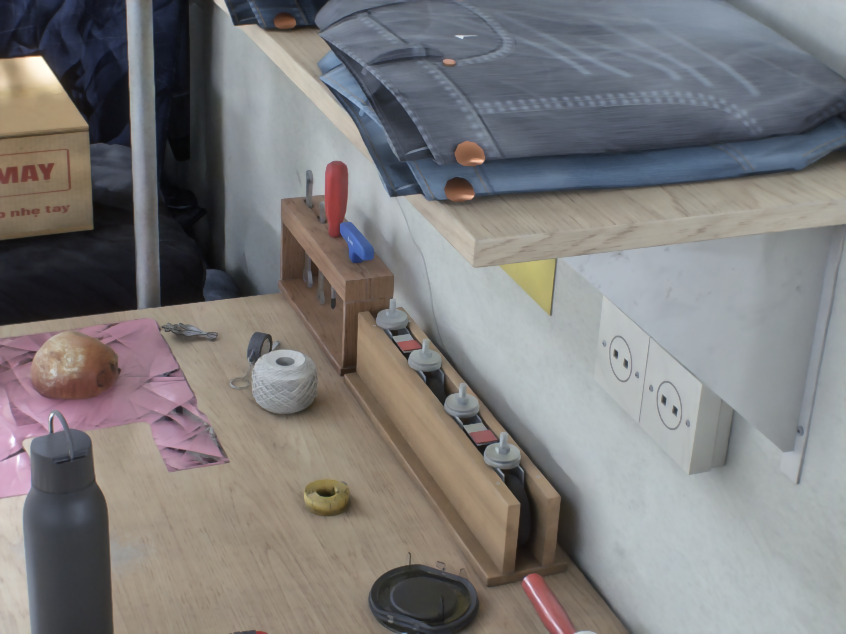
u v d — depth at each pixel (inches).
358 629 58.26
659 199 36.96
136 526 63.58
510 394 67.38
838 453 45.33
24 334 78.23
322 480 66.25
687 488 53.89
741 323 44.32
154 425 70.83
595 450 60.26
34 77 93.29
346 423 71.91
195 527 63.73
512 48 40.04
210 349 77.80
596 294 58.59
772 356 45.31
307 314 80.82
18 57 101.05
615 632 58.88
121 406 72.23
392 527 64.45
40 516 49.92
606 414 59.01
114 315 80.64
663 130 37.68
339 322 80.18
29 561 50.97
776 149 39.16
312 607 59.32
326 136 87.40
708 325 43.89
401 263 78.34
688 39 41.53
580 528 62.38
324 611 59.14
